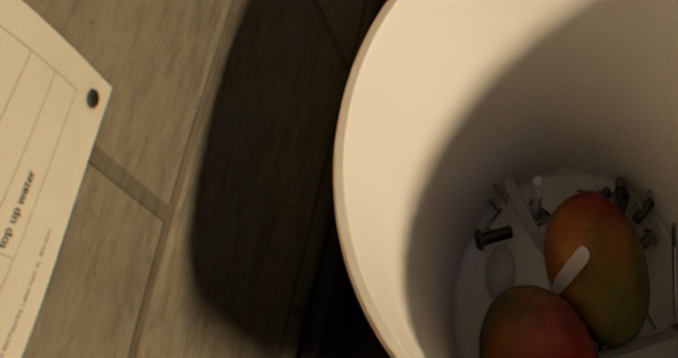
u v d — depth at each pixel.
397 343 0.327
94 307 0.312
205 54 0.392
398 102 0.434
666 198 0.688
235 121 0.438
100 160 0.307
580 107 0.625
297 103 0.531
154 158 0.353
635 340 0.657
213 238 0.427
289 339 0.570
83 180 0.296
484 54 0.506
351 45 0.635
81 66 0.284
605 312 0.596
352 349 0.669
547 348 0.550
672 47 0.514
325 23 0.568
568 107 0.624
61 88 0.273
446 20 0.443
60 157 0.277
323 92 0.581
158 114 0.352
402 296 0.440
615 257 0.607
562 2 0.495
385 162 0.431
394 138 0.442
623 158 0.690
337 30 0.597
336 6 0.588
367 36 0.378
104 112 0.306
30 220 0.264
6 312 0.258
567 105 0.621
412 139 0.476
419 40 0.428
